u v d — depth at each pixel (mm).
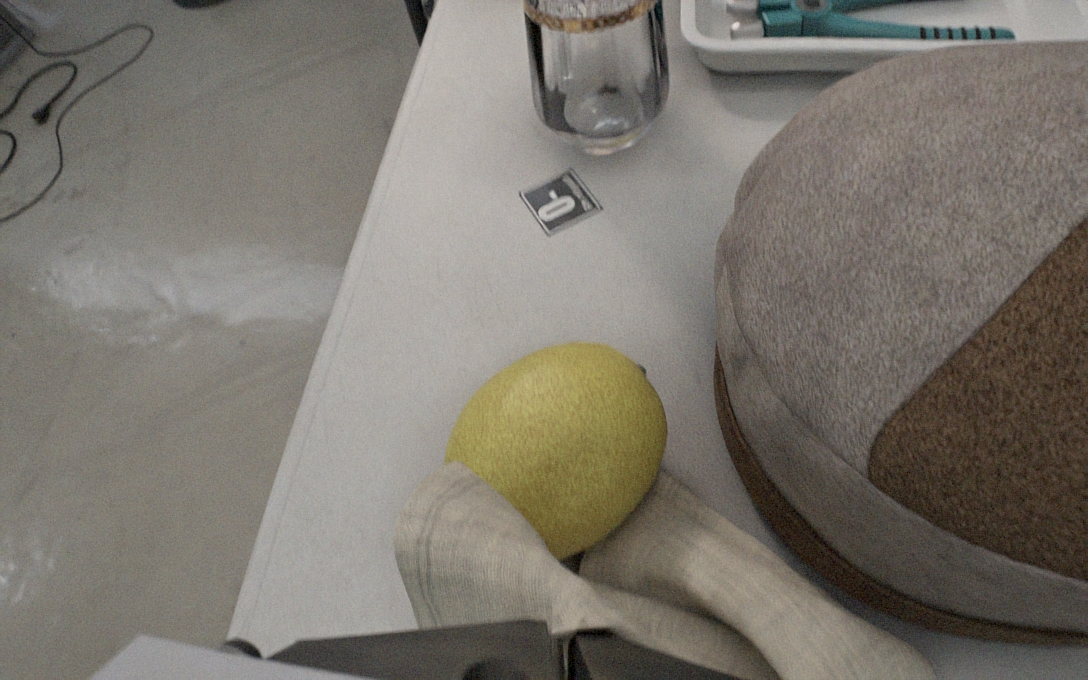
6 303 1481
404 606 285
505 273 370
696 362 325
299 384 1246
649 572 257
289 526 311
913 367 171
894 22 428
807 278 194
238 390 1259
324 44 1809
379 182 424
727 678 95
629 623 129
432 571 145
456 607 142
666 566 250
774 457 228
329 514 311
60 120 1837
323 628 284
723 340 239
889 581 230
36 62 2030
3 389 1348
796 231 201
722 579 235
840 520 209
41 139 1803
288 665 65
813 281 192
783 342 199
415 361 348
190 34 1959
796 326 194
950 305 167
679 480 296
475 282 369
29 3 2236
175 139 1692
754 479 269
